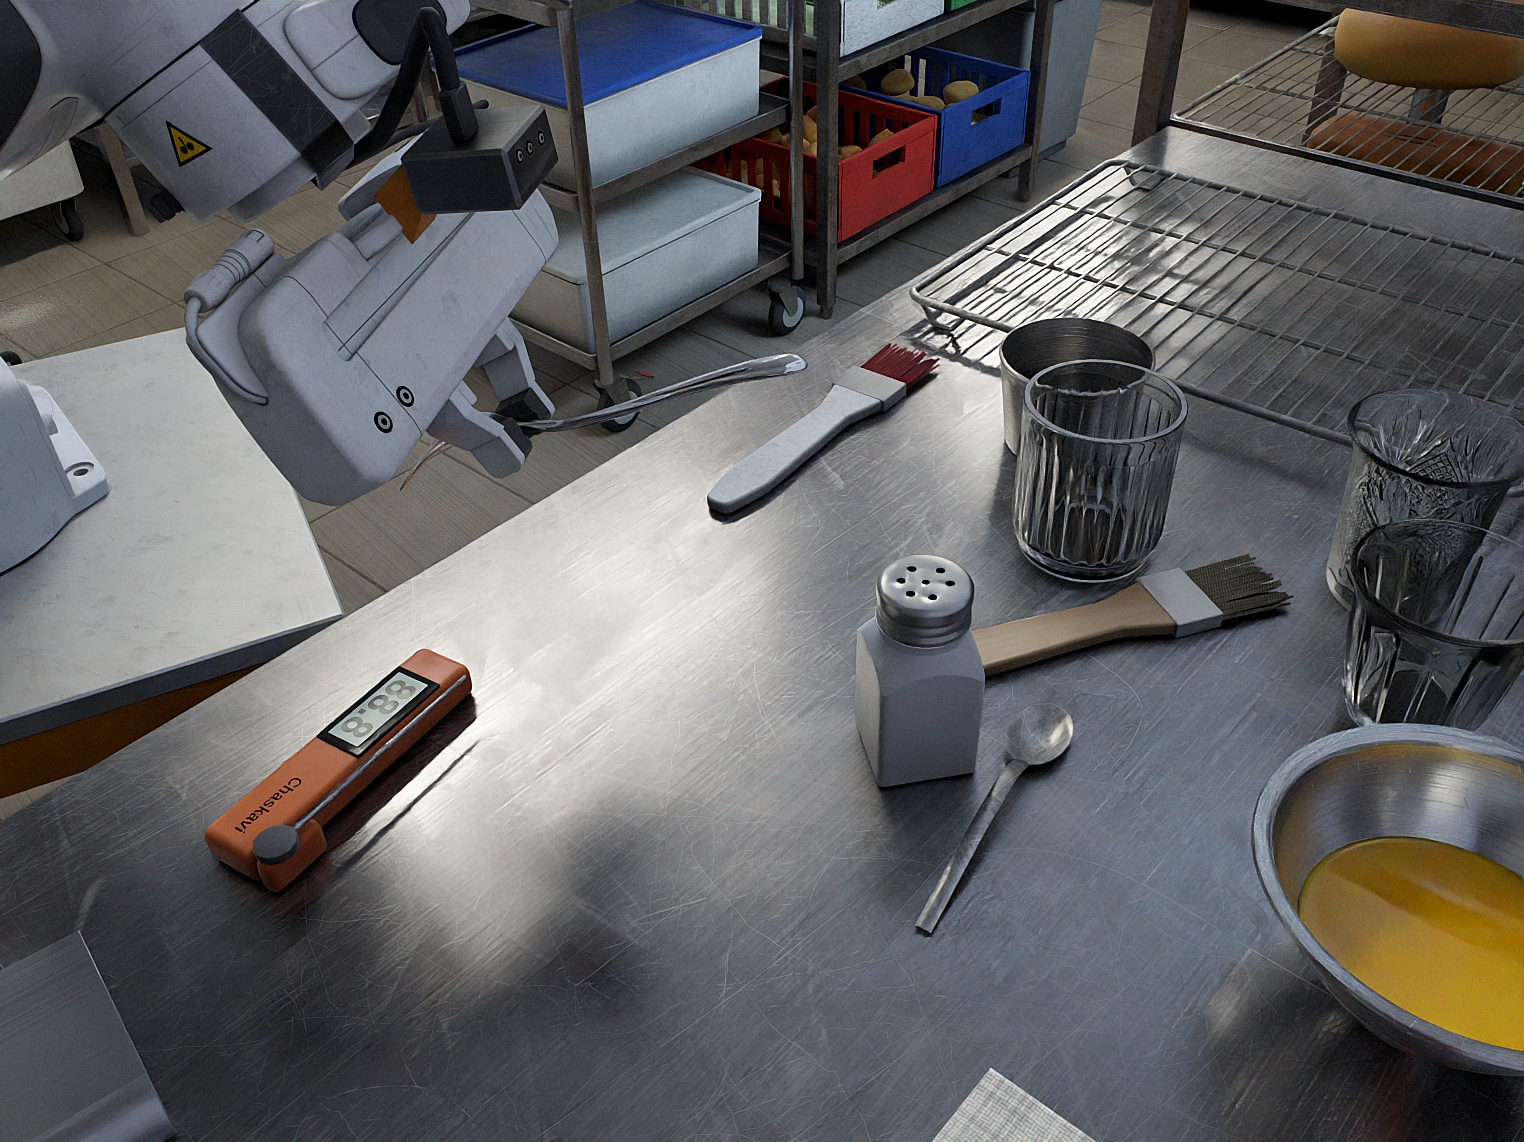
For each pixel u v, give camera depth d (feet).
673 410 8.088
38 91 1.522
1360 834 1.716
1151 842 1.841
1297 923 1.466
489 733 2.033
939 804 1.903
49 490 2.572
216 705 2.095
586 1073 1.589
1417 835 1.718
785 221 8.925
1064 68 10.442
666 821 1.889
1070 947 1.711
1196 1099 1.547
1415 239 3.282
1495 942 1.596
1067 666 2.120
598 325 7.327
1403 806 1.716
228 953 1.734
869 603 2.252
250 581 2.461
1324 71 5.083
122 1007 1.675
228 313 1.510
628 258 7.484
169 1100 1.576
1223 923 1.735
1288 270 3.170
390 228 1.661
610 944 1.730
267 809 1.846
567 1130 1.534
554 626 2.224
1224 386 2.645
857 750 1.988
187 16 1.476
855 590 2.280
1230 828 1.857
